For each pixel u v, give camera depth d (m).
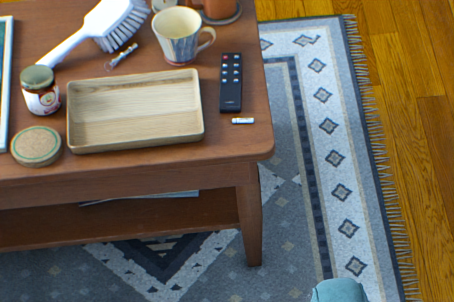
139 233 2.283
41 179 2.012
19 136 2.037
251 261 2.385
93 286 2.377
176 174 2.092
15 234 2.284
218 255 2.425
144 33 2.234
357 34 2.873
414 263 2.414
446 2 2.947
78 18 2.265
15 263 2.418
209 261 2.415
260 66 2.171
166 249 2.437
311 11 2.931
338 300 1.627
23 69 2.174
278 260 2.414
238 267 2.404
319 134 2.645
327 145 2.623
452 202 2.519
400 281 2.375
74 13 2.275
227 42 2.215
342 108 2.699
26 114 2.097
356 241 2.445
